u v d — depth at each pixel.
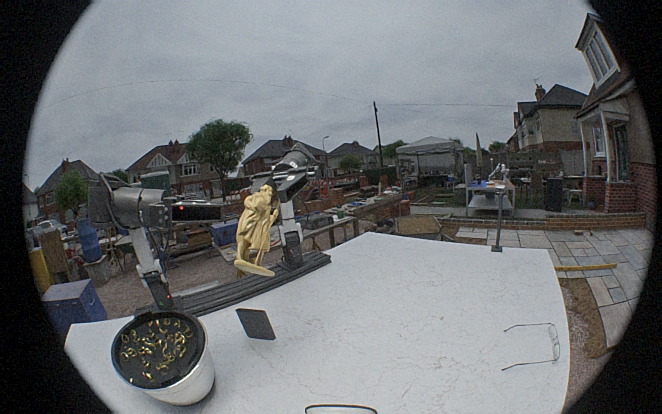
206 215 0.236
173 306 0.428
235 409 0.170
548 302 0.283
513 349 0.218
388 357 0.333
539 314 0.267
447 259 0.759
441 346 0.326
